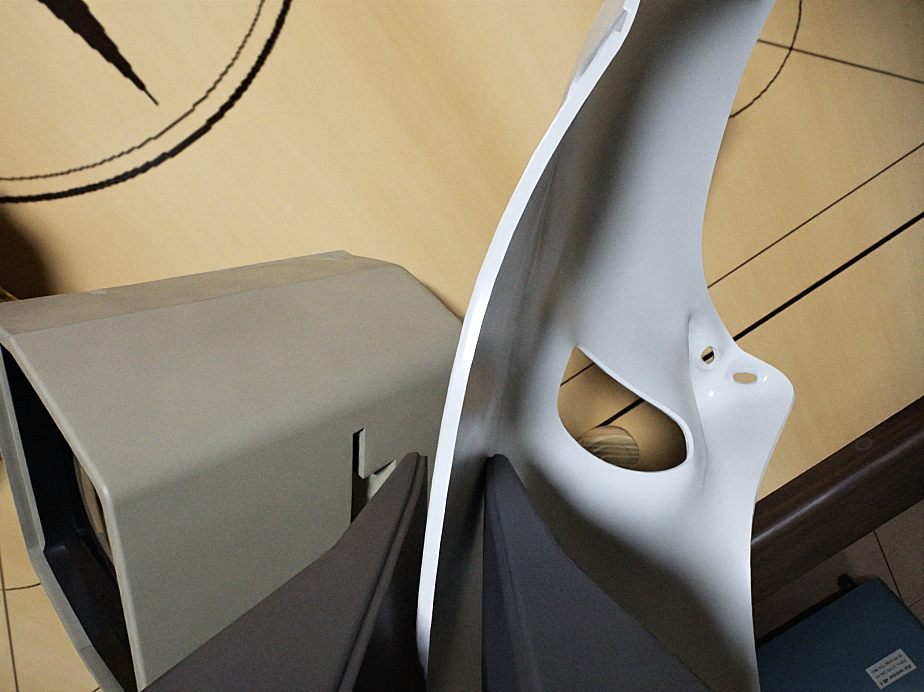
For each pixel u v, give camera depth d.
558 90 0.229
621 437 0.302
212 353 0.158
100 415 0.135
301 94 0.211
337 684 0.053
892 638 1.455
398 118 0.221
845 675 1.455
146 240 0.221
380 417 0.176
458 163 0.233
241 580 0.157
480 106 0.226
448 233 0.245
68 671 0.303
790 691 1.488
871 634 1.480
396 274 0.208
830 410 0.340
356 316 0.186
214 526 0.145
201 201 0.219
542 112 0.232
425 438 0.195
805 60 0.245
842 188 0.276
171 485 0.133
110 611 0.195
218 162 0.214
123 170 0.209
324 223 0.232
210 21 0.195
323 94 0.212
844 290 0.303
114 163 0.207
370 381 0.171
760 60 0.241
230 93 0.206
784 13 0.235
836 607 1.552
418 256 0.246
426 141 0.227
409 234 0.241
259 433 0.147
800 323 0.307
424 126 0.224
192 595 0.147
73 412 0.133
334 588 0.065
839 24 0.241
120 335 0.154
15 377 0.180
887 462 0.342
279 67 0.205
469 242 0.248
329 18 0.202
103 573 0.197
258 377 0.157
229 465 0.143
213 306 0.171
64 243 0.215
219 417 0.145
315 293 0.188
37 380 0.137
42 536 0.206
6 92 0.191
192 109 0.205
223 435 0.142
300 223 0.230
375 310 0.191
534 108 0.230
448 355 0.192
